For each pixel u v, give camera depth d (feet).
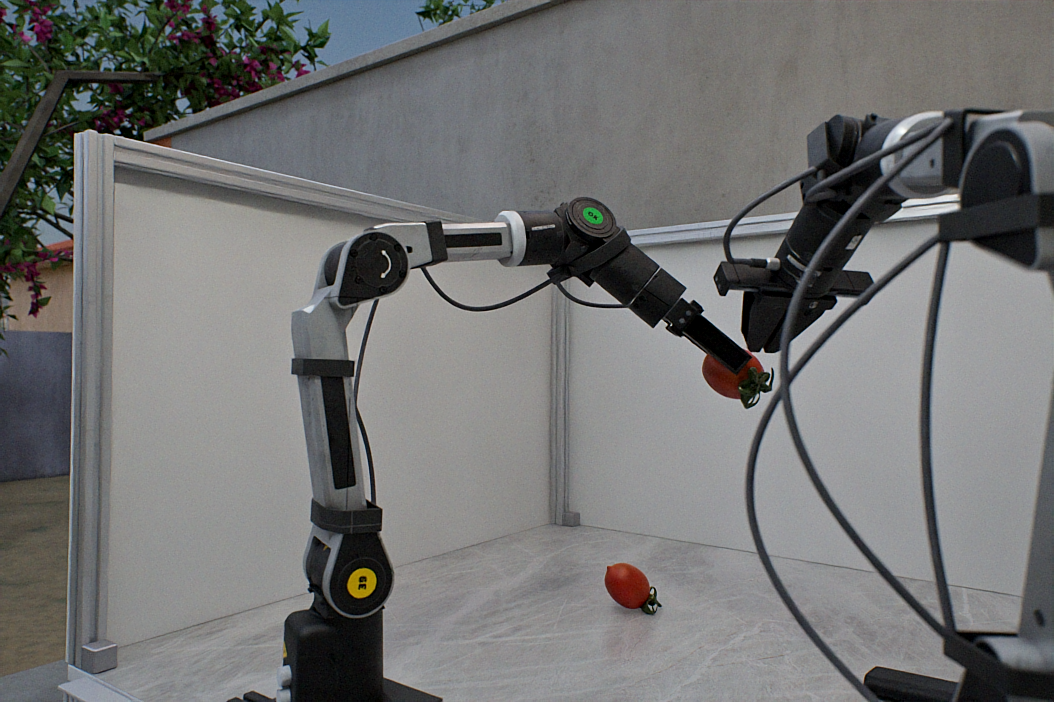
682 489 5.109
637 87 5.600
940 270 1.396
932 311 1.401
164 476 3.356
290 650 2.323
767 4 5.018
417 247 2.444
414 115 7.034
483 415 5.037
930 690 2.672
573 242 2.713
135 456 3.259
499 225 2.609
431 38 6.818
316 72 7.825
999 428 4.056
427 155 6.923
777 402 1.562
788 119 4.920
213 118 9.020
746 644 3.267
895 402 4.349
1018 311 4.015
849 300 4.502
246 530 3.668
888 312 4.378
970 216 1.318
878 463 4.398
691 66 5.340
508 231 2.622
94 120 11.070
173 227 3.392
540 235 2.651
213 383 3.536
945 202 4.135
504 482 5.207
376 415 4.309
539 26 6.162
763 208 5.009
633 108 5.618
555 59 6.059
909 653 3.197
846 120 2.006
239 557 3.639
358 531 2.280
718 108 5.212
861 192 2.026
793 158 4.896
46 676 8.760
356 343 4.197
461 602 3.794
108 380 3.078
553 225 2.682
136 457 3.262
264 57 11.751
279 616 3.586
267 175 3.651
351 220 4.175
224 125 8.984
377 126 7.344
